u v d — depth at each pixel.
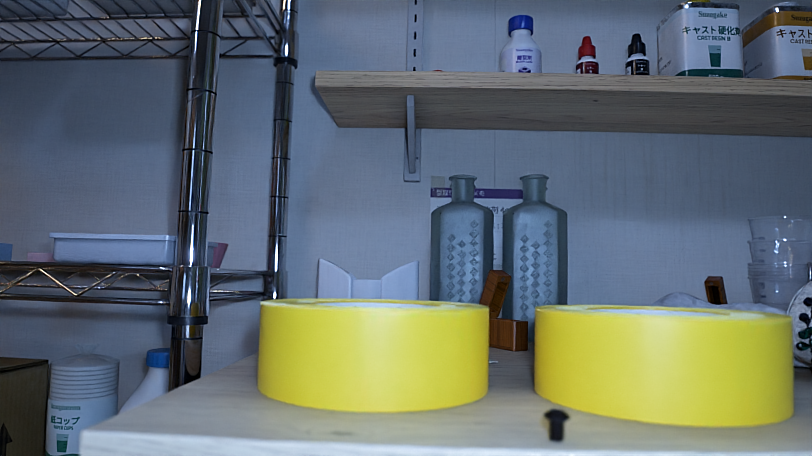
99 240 0.453
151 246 0.451
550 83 0.554
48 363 0.718
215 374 0.342
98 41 0.742
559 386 0.282
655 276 0.699
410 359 0.263
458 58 0.735
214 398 0.277
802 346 0.355
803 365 0.404
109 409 0.581
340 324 0.262
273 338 0.283
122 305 0.721
